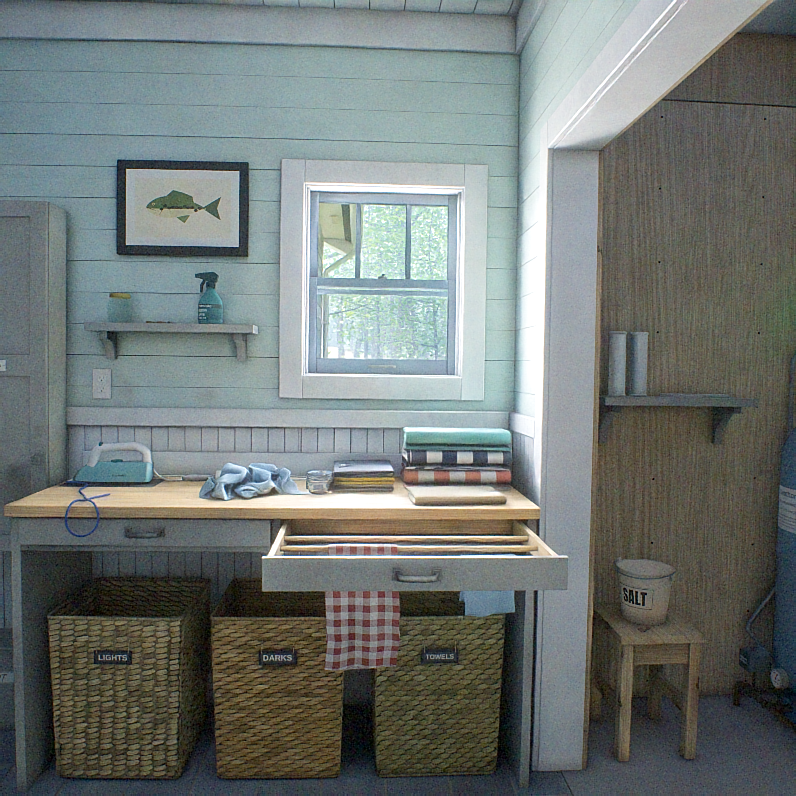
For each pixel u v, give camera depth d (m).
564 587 1.706
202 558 2.680
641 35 1.452
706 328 2.754
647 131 2.711
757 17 2.601
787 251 2.761
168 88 2.605
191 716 2.330
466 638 2.207
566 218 2.203
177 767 2.184
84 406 2.633
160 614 2.544
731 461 2.781
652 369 2.748
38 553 2.181
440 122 2.666
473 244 2.670
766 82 2.730
